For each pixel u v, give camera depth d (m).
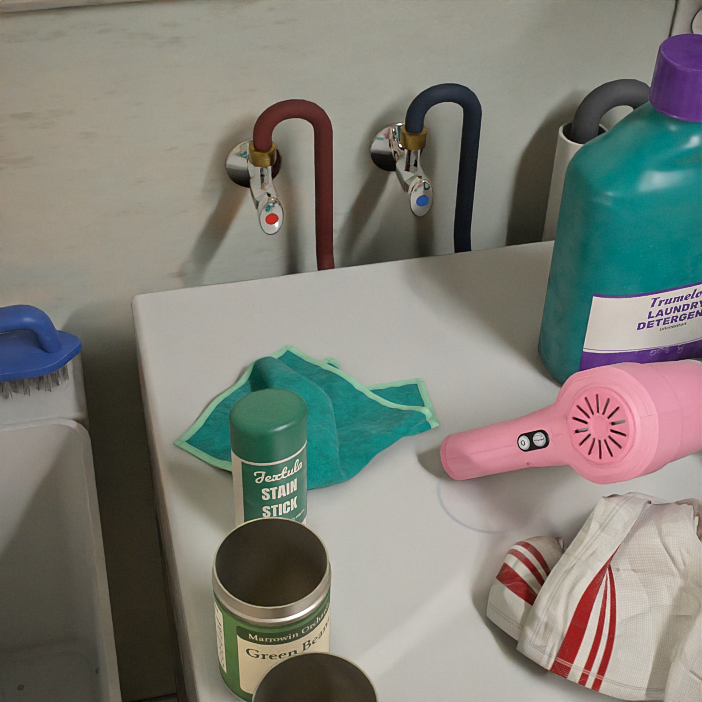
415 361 1.091
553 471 1.000
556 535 0.951
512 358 1.097
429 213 1.303
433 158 1.259
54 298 1.263
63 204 1.194
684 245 0.974
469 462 0.955
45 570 1.294
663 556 0.837
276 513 0.905
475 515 0.964
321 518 0.958
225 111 1.170
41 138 1.144
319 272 1.179
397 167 1.205
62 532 1.267
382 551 0.936
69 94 1.122
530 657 0.851
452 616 0.894
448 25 1.166
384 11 1.141
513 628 0.865
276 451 0.864
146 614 1.620
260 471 0.874
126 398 1.372
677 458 0.893
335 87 1.180
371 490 0.980
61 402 1.201
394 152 1.224
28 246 1.216
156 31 1.103
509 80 1.220
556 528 0.956
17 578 1.291
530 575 0.877
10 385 1.216
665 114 0.928
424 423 1.025
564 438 0.887
